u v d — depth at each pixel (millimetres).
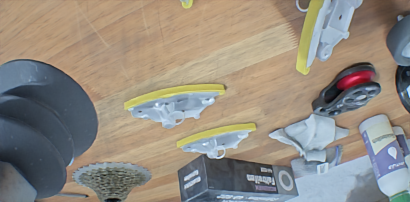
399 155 460
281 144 538
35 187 51
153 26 282
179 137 464
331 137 486
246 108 423
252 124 455
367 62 373
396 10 300
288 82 386
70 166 501
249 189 542
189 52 318
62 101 56
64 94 56
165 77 345
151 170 554
